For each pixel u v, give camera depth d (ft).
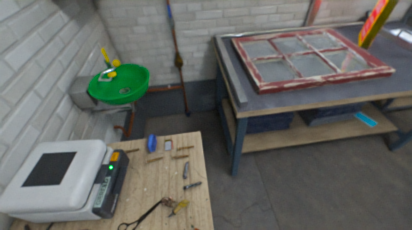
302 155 5.616
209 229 1.667
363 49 4.170
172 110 6.776
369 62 3.556
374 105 6.069
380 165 5.327
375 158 5.482
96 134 3.400
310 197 4.776
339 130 5.335
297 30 4.857
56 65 2.605
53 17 2.682
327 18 5.041
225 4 4.390
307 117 5.436
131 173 2.057
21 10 2.168
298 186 4.978
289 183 5.040
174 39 4.654
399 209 4.529
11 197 1.418
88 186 1.553
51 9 2.651
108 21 4.284
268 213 4.546
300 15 4.861
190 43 4.990
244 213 4.560
